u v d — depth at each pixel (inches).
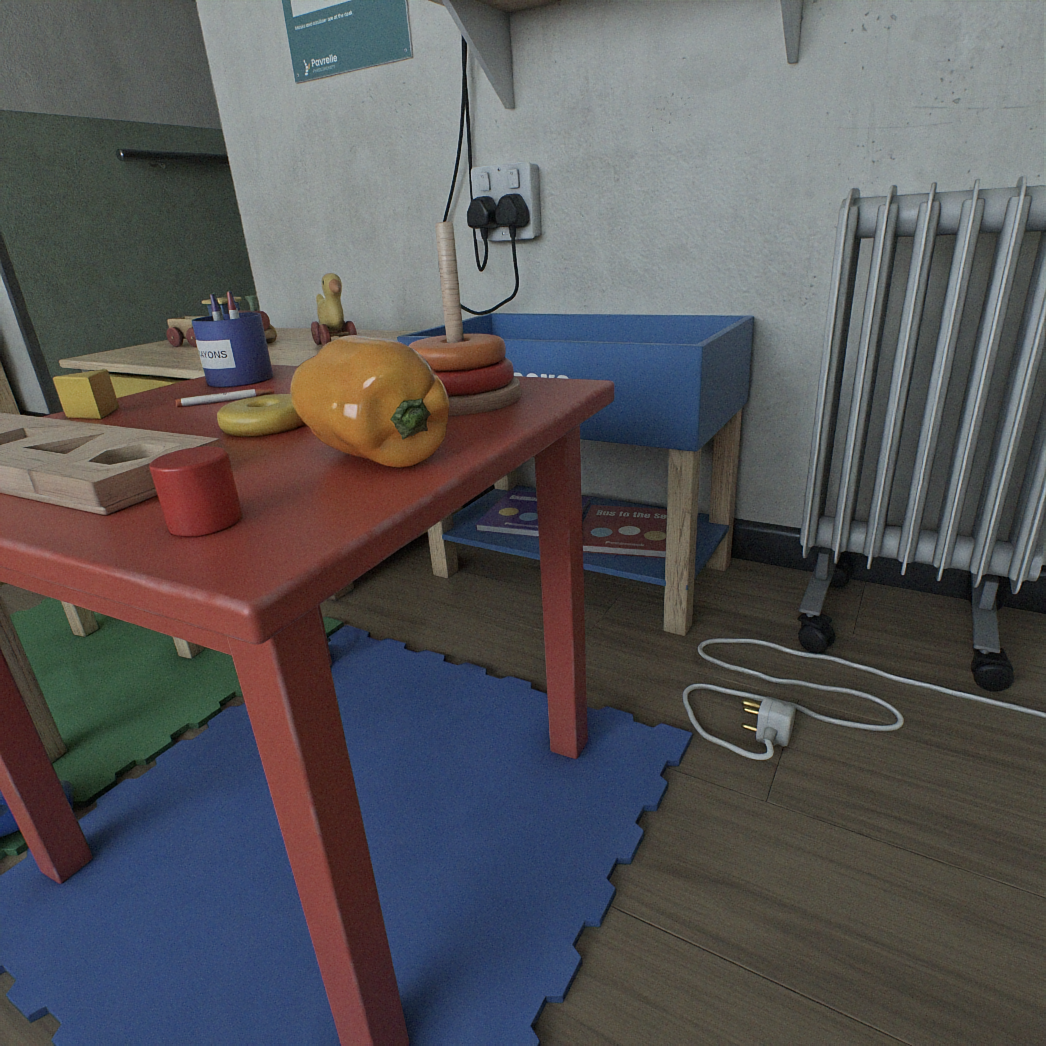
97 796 31.54
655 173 42.87
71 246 92.64
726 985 22.35
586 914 24.50
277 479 17.60
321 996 22.42
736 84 38.87
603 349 36.19
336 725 15.64
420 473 17.35
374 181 53.57
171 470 13.81
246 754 33.22
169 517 14.33
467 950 23.55
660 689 36.46
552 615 28.78
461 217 50.91
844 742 32.07
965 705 33.89
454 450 18.97
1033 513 33.08
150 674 39.94
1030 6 31.80
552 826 28.16
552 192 46.68
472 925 24.38
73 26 88.78
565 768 31.10
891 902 24.64
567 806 29.07
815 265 40.32
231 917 25.25
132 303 100.85
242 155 59.38
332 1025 21.58
